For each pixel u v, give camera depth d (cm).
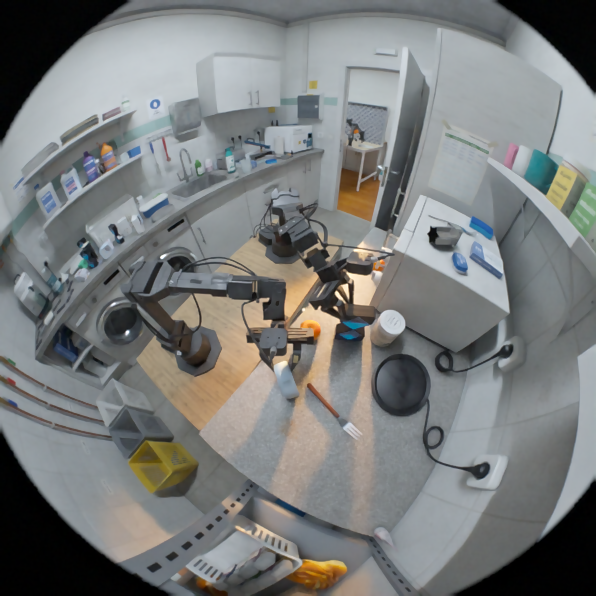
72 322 60.8
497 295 35.0
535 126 19.0
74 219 67.0
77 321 64.1
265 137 186.3
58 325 48.0
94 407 61.4
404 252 42.7
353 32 73.0
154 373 57.5
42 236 41.2
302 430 40.6
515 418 19.1
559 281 21.0
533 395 17.8
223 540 14.7
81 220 73.6
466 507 11.7
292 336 40.9
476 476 15.6
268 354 32.8
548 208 11.4
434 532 10.9
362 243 85.9
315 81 141.4
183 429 98.0
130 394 87.8
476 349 51.7
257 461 34.4
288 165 182.1
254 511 23.6
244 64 86.4
